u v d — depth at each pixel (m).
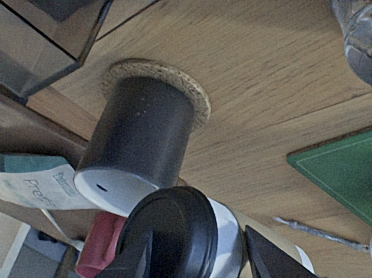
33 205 0.876
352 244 0.624
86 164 0.424
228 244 0.269
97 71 0.490
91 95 0.523
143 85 0.458
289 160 0.518
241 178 0.579
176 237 0.267
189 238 0.258
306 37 0.395
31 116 0.751
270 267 0.237
